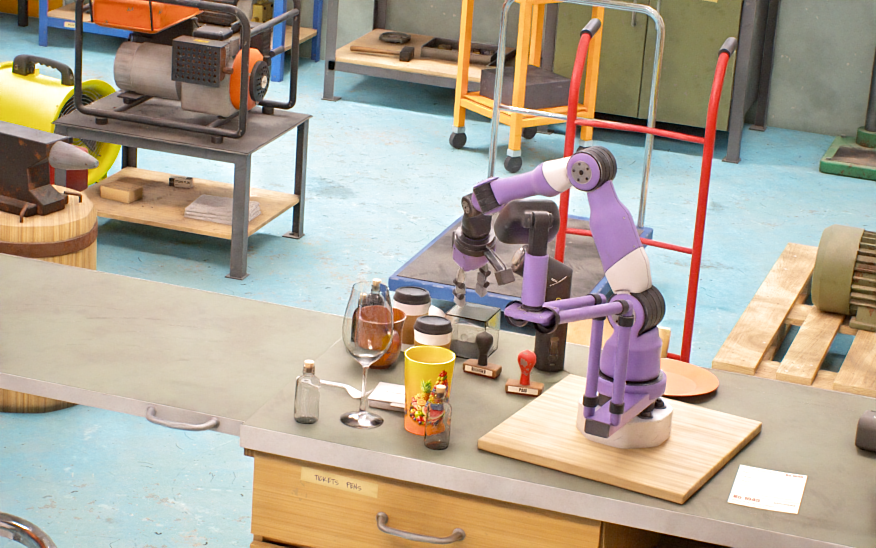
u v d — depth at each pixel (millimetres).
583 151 3423
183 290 4093
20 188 5799
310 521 3526
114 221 7441
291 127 7150
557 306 3176
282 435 3474
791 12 9057
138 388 3633
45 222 5740
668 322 6870
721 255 7541
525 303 3073
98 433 5768
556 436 3491
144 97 7217
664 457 3442
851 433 3633
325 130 8698
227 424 3542
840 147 8789
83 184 7375
